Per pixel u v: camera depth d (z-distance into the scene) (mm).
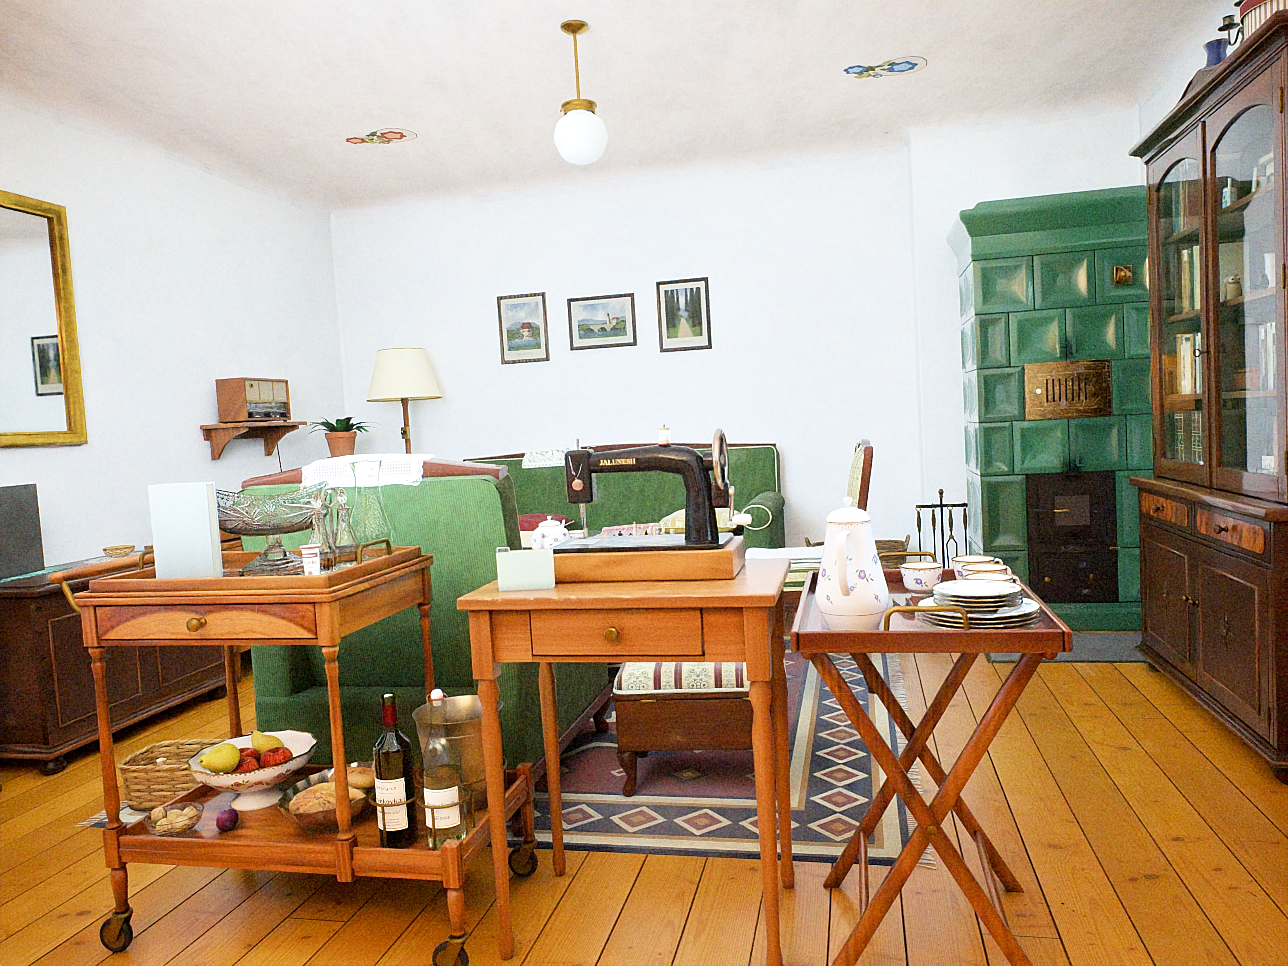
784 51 3614
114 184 3948
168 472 4183
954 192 4585
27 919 2052
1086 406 3985
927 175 4607
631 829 2311
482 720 1758
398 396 5092
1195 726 2814
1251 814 2214
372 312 5589
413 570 2028
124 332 3966
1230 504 2507
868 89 4104
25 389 3474
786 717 1968
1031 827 2213
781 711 1961
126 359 3970
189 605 1788
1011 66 3921
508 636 1738
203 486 1856
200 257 4452
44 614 2946
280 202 5101
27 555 3235
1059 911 1844
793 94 4111
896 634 1457
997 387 4080
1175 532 3027
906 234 4883
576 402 5350
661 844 2219
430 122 4202
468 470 2261
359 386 5644
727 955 1759
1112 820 2225
